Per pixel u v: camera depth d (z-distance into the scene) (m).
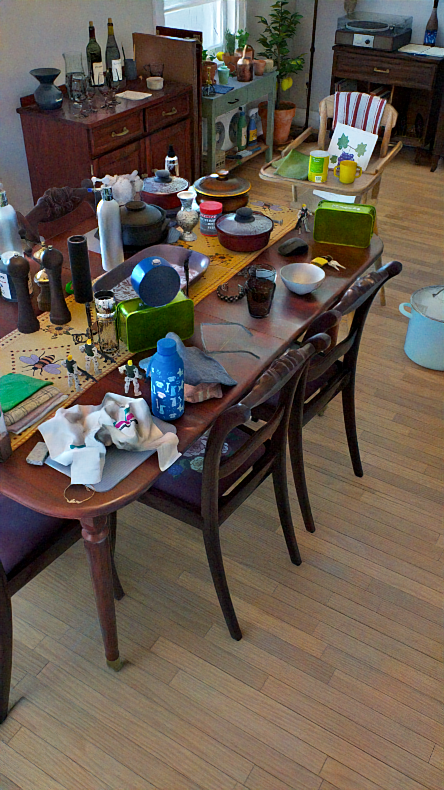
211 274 2.168
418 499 2.472
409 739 1.797
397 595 2.148
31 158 3.573
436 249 4.065
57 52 3.593
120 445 1.473
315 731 1.811
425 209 4.530
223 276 2.156
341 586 2.173
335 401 2.915
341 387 2.324
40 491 1.422
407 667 1.957
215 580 1.924
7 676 1.769
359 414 2.848
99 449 1.446
